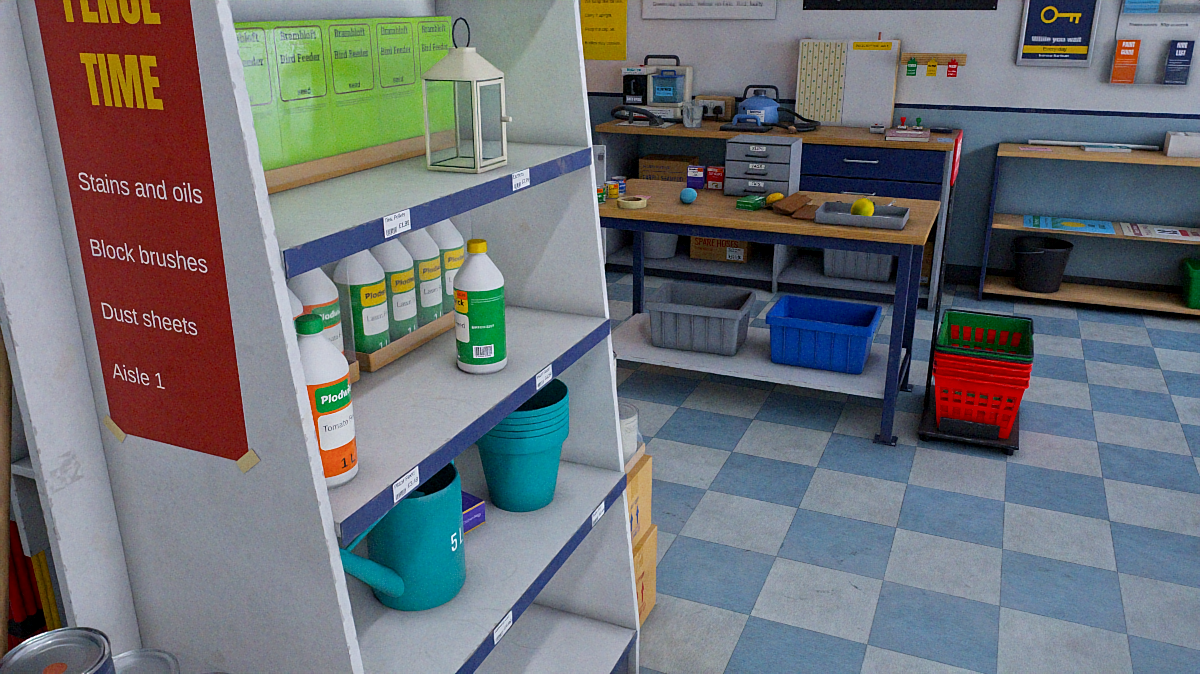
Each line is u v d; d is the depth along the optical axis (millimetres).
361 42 1550
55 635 1026
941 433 3387
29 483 1593
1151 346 4359
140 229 1135
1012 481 3141
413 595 1566
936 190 4668
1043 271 4867
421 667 1449
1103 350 4311
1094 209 4944
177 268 1131
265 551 1226
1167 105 4673
